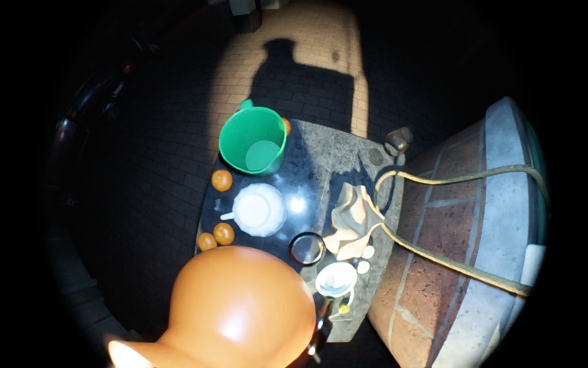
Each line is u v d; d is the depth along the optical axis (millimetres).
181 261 838
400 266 335
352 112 1017
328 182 362
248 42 1232
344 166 368
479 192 148
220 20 1483
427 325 139
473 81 1133
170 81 1174
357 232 287
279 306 141
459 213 192
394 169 365
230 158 278
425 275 223
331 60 1135
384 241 332
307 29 1278
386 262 320
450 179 216
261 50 1183
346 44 1208
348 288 293
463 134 274
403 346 172
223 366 51
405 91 1079
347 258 328
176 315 92
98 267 739
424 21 1665
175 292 128
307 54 1154
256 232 285
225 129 263
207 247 302
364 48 1204
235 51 1201
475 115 991
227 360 59
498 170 91
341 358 644
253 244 338
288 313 140
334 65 1120
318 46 1187
